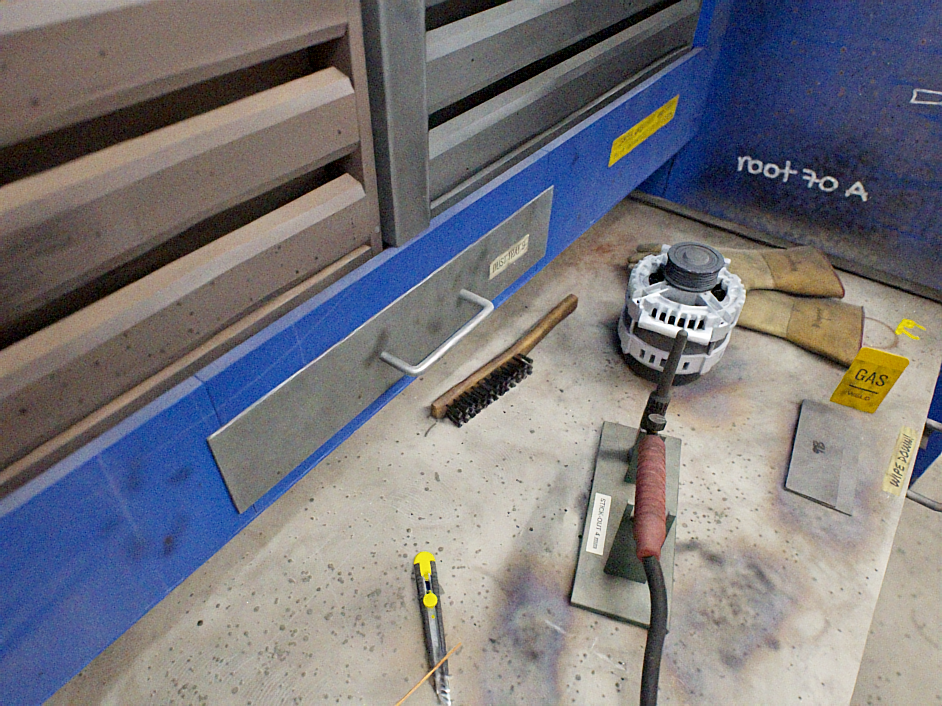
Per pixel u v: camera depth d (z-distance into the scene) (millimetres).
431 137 494
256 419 423
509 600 573
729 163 1002
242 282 390
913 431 727
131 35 275
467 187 549
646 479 531
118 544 374
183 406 369
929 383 786
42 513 323
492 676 525
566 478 675
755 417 742
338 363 472
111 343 332
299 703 509
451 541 618
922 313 890
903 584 1537
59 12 251
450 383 780
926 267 908
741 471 683
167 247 380
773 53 880
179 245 386
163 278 353
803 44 852
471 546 614
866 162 883
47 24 248
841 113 869
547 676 525
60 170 288
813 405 749
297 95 367
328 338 454
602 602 563
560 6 547
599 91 682
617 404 756
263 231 393
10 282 278
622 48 686
